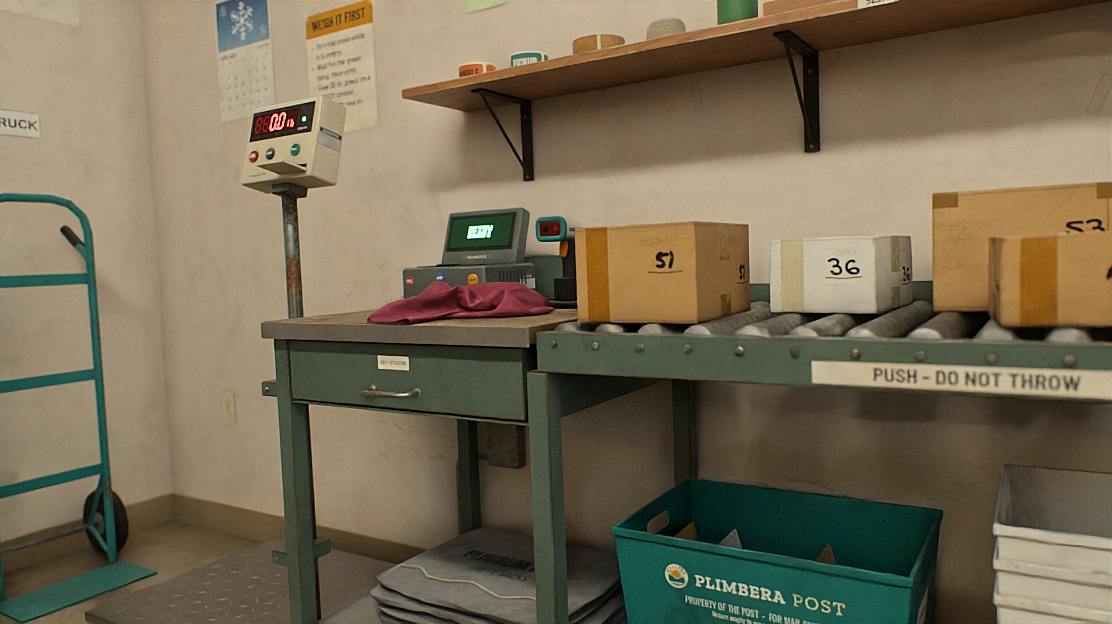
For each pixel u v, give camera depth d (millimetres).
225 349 2722
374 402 1453
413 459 2278
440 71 2120
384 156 2253
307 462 1620
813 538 1485
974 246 1167
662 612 1324
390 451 2326
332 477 2472
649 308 1186
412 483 2287
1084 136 1361
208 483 2834
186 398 2869
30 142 2552
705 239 1178
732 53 1574
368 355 1453
